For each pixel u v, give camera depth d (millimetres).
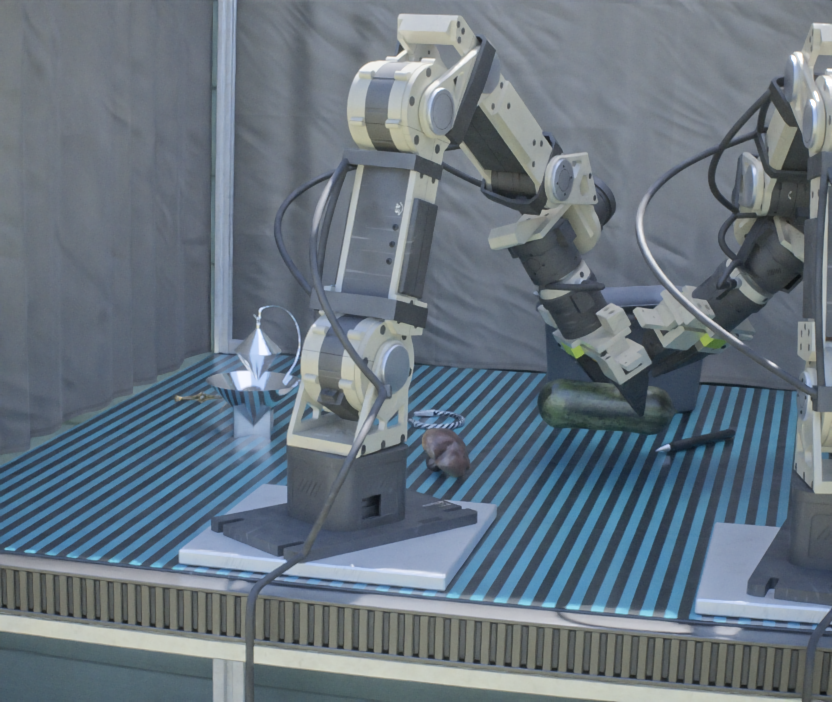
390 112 1526
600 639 1376
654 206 2292
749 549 1530
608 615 1401
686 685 1364
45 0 1841
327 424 1585
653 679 1370
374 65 1558
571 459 1891
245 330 2447
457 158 2327
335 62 2352
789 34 2205
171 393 2165
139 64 2124
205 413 2062
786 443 1985
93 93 1981
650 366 1788
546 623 1381
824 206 1415
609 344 1783
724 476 1833
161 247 2241
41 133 1865
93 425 1986
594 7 2265
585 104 2290
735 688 1356
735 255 1735
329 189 1538
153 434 1952
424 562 1476
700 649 1360
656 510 1699
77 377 2022
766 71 2224
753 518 1677
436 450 1798
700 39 2235
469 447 1933
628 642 1370
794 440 2001
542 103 2295
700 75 2243
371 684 2559
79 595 1473
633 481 1806
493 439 1973
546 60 2283
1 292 1810
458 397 2187
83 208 1993
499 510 1688
